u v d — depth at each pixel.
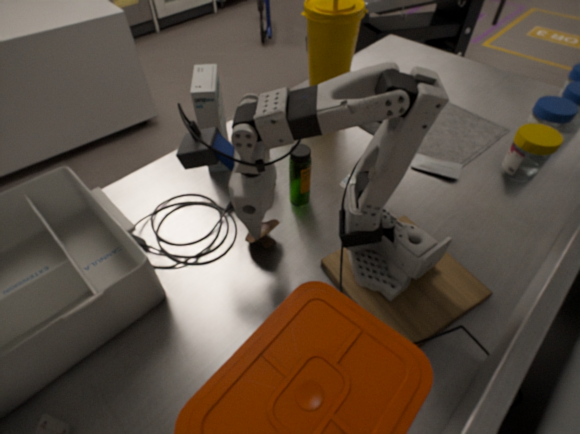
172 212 0.562
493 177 0.611
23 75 1.699
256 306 0.453
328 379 0.276
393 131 0.344
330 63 0.674
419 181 0.606
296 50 3.006
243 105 0.348
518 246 0.514
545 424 0.315
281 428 0.253
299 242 0.521
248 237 0.487
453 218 0.550
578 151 0.656
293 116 0.316
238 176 0.395
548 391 0.357
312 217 0.553
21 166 1.912
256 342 0.294
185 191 0.594
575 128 0.703
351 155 0.654
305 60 2.883
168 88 2.597
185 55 2.952
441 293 0.445
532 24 3.300
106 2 1.899
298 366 0.281
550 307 0.353
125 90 2.039
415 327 0.416
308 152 0.502
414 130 0.314
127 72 1.992
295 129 0.319
